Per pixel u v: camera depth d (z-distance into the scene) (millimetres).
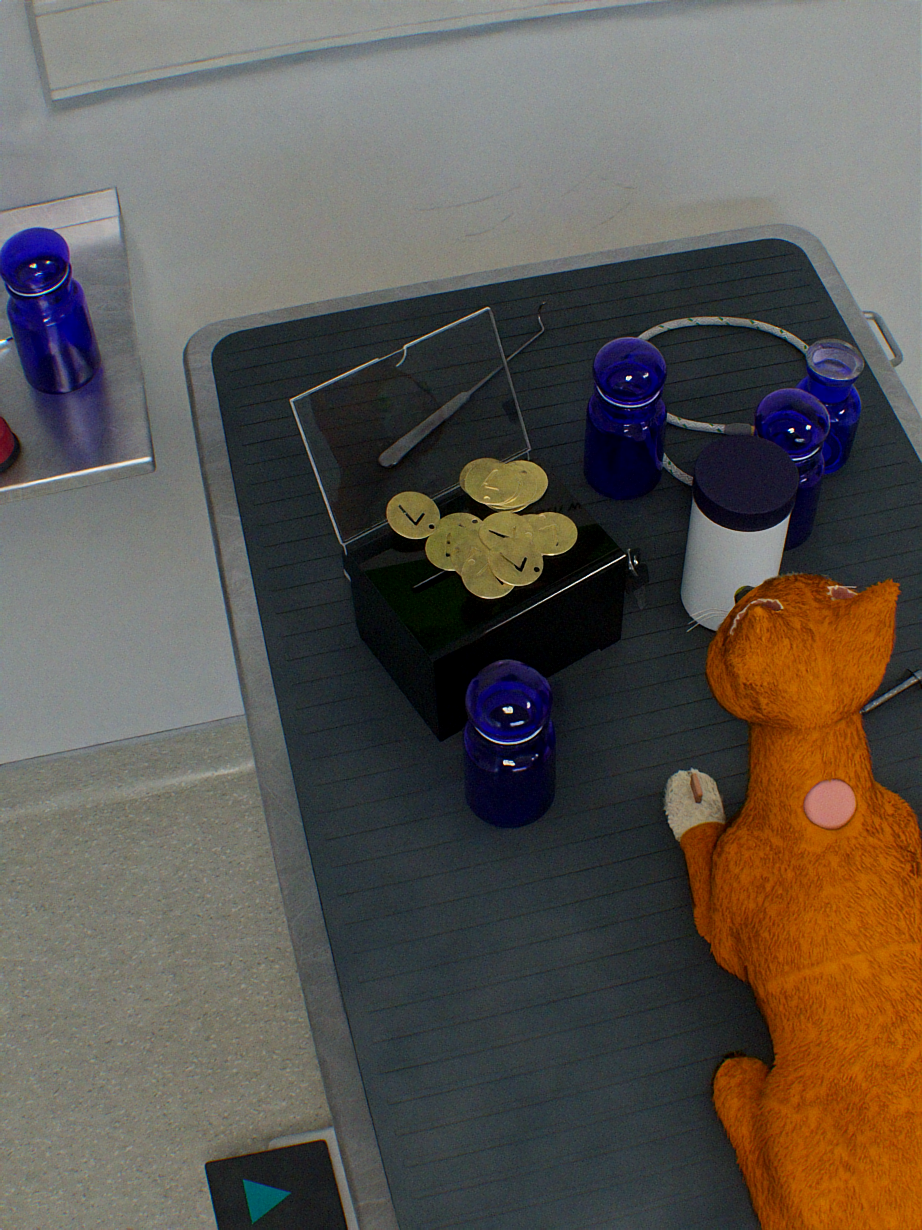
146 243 1399
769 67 1430
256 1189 1587
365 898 1068
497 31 1325
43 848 1999
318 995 1028
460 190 1453
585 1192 944
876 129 1523
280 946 1927
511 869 1084
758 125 1483
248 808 2045
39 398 1224
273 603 1217
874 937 919
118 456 1187
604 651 1195
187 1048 1839
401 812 1110
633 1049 1004
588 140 1446
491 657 1106
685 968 1040
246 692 1173
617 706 1166
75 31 1157
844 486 1297
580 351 1386
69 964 1900
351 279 1502
